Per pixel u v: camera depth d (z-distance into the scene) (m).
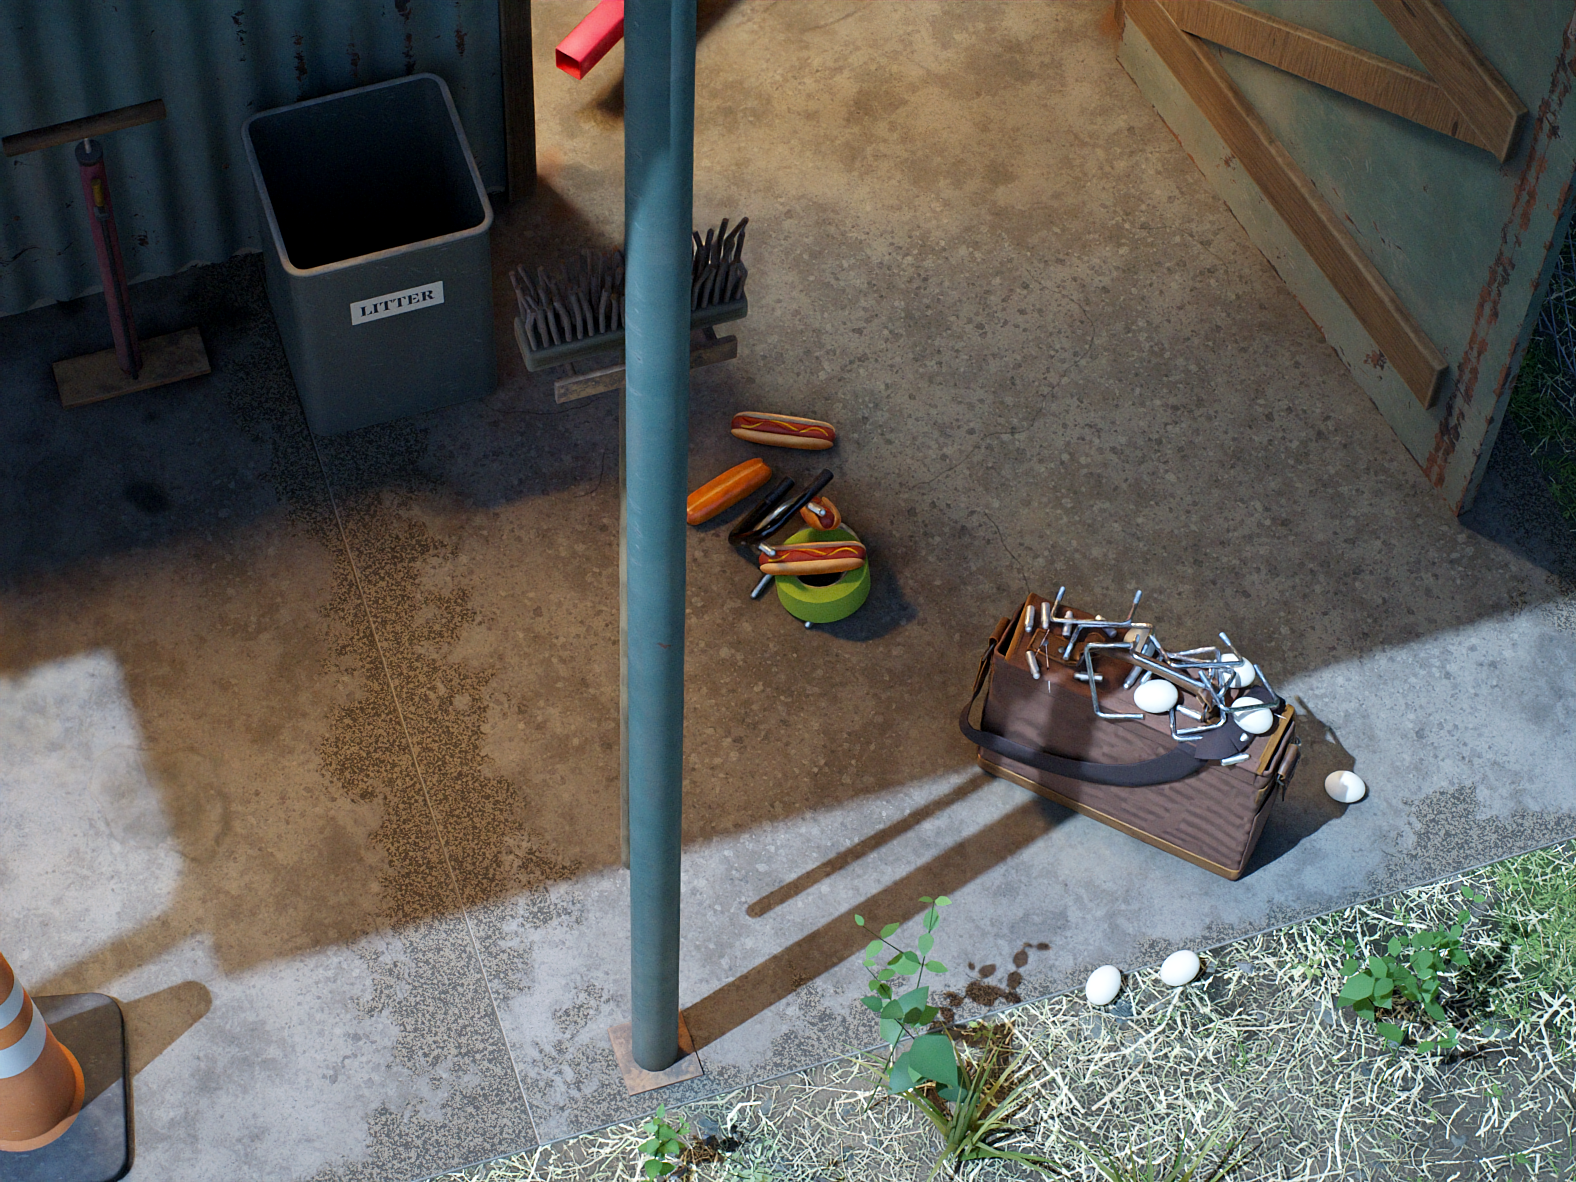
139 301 5.354
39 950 4.804
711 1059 4.761
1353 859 4.948
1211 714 4.675
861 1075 4.764
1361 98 4.933
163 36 4.935
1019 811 4.968
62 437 5.225
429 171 5.260
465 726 5.005
